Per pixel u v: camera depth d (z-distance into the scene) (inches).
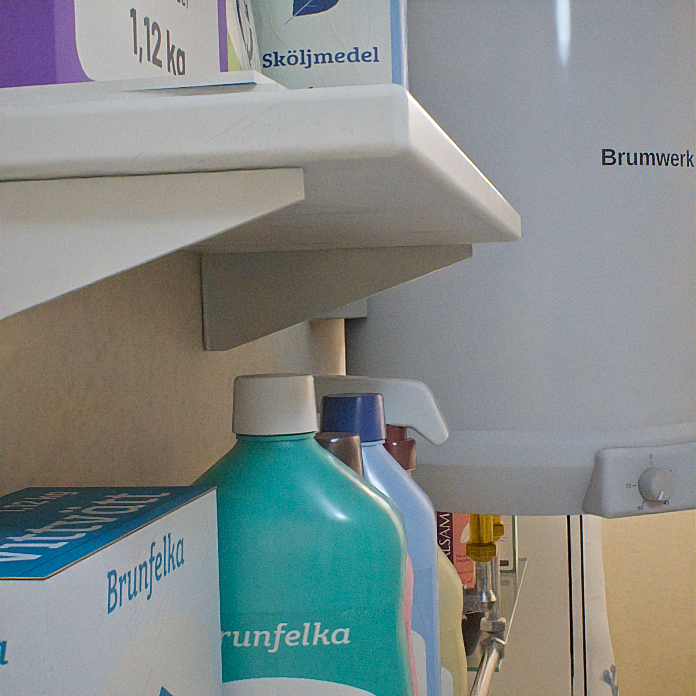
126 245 13.23
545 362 39.43
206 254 32.01
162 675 17.31
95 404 25.02
